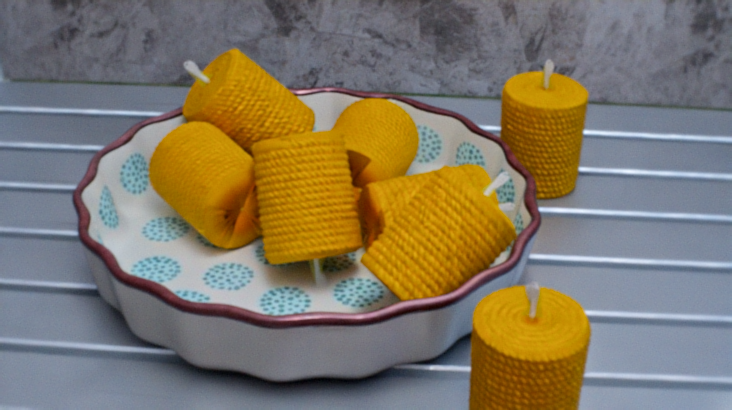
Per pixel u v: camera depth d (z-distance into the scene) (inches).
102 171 27.90
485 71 34.91
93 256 24.78
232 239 27.28
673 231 28.90
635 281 27.06
